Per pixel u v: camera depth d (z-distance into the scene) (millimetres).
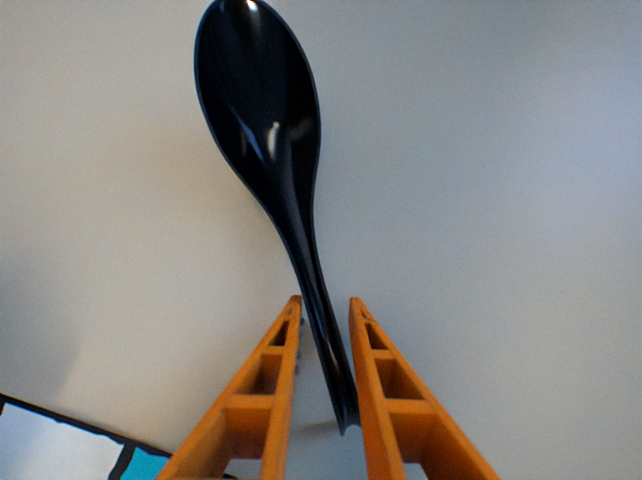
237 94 108
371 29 138
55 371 103
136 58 128
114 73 126
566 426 110
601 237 125
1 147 117
